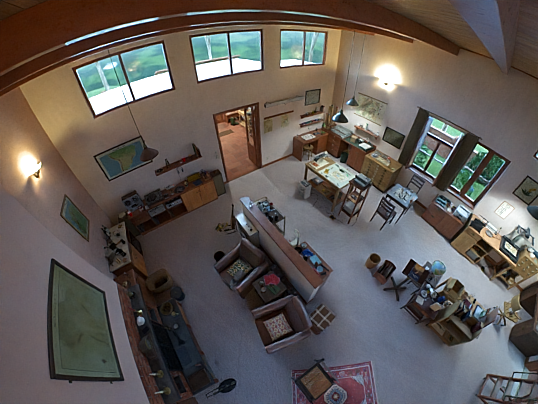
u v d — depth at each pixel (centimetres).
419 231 479.0
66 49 97.9
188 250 455.1
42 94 207.8
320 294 382.4
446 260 412.3
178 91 369.0
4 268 71.9
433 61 334.8
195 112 422.8
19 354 55.2
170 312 312.1
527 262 274.7
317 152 715.7
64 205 251.0
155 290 359.2
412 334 308.7
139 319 214.7
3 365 42.2
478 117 311.0
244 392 261.0
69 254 154.9
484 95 279.3
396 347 296.8
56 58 96.6
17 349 55.7
